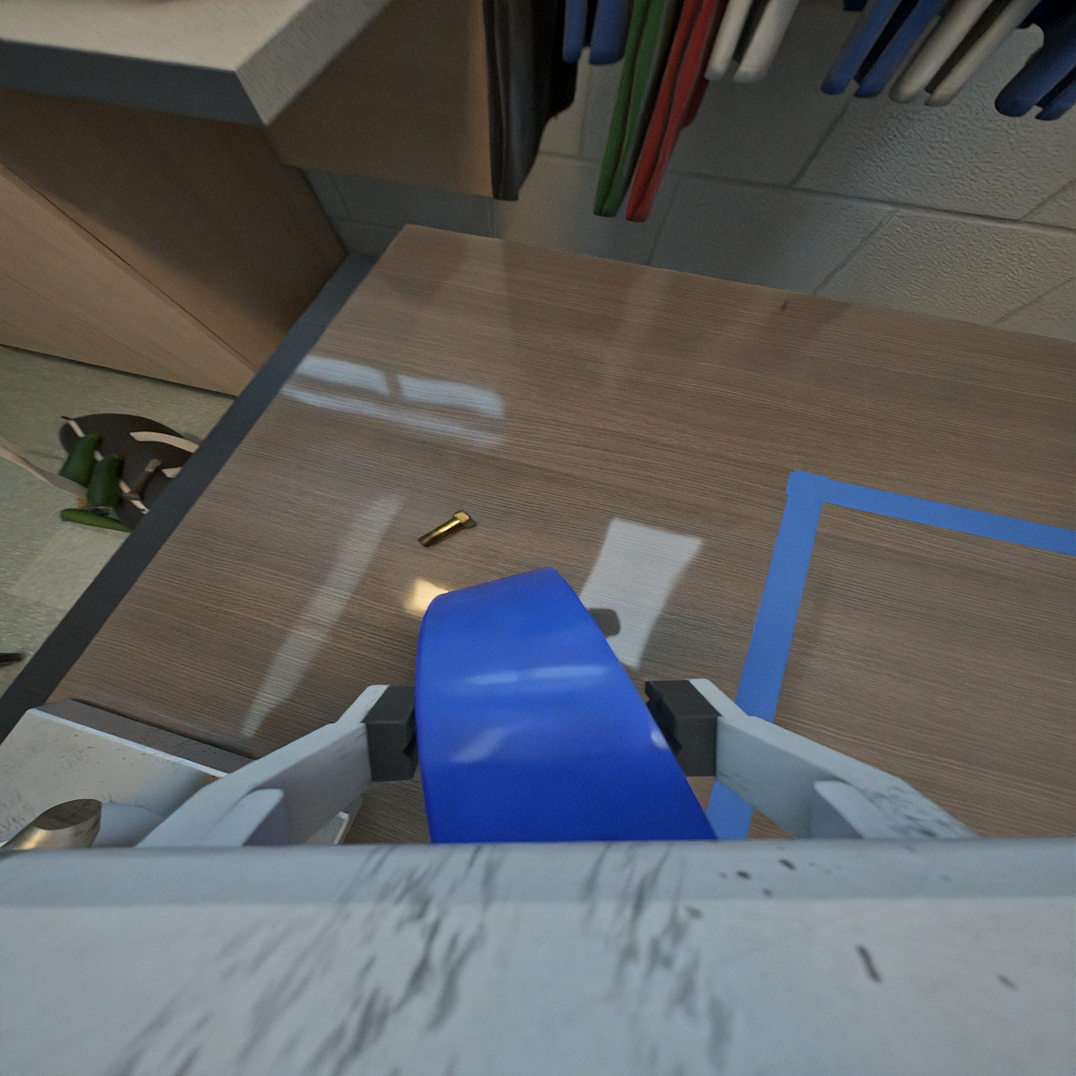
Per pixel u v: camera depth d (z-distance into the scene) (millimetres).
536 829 55
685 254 767
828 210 630
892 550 207
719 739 66
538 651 76
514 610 91
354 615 200
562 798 57
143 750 166
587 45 341
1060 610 196
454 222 824
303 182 794
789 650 192
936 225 614
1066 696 183
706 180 633
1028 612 196
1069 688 184
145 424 961
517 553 209
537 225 784
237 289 754
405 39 515
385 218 858
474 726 65
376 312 264
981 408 233
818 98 507
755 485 220
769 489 219
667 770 58
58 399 1193
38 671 196
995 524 210
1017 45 428
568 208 734
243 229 720
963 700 183
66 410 1180
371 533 214
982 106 479
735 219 679
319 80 586
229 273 728
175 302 666
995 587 200
